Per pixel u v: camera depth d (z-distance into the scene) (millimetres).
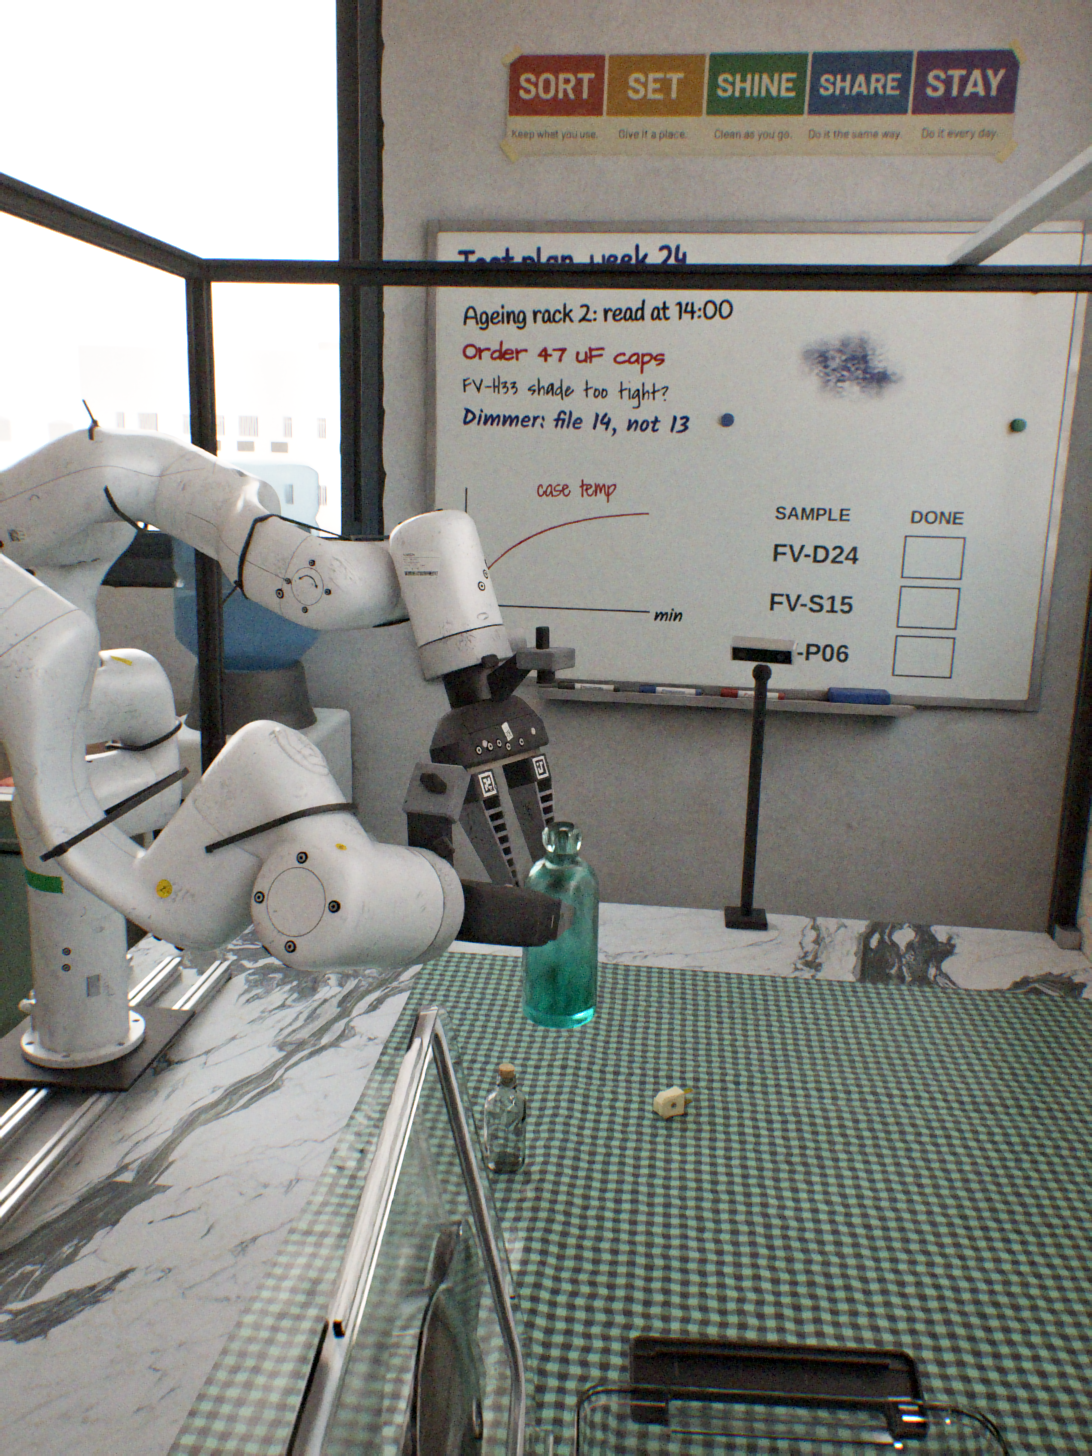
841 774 2433
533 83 2237
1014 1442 859
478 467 2380
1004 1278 1028
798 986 1583
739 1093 1312
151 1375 898
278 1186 1127
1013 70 2140
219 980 1536
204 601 1810
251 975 1573
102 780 1264
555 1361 919
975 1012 1524
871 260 2217
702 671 2410
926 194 2197
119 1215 1080
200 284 1709
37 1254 1027
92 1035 1293
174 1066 1339
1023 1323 976
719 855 2498
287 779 688
